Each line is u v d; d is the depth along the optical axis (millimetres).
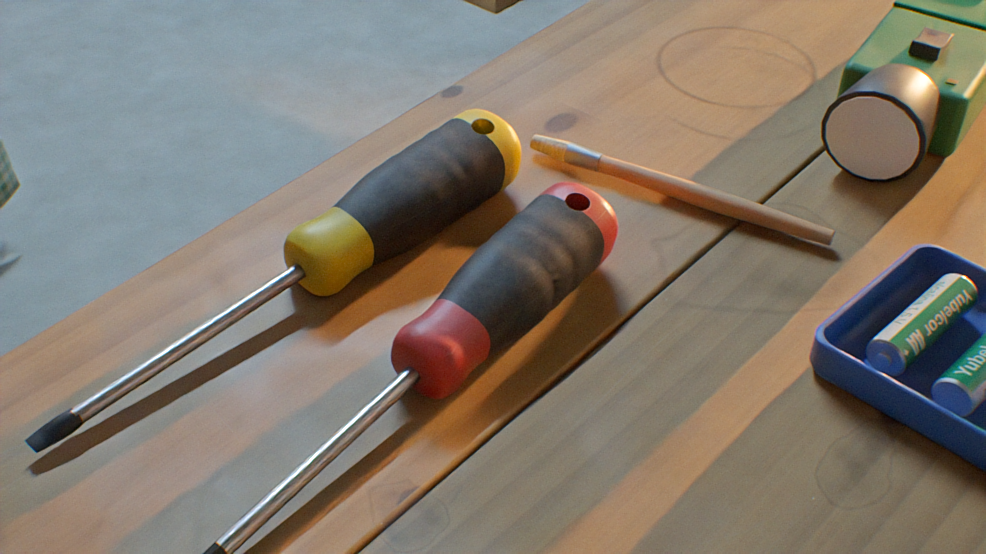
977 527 397
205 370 445
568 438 423
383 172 483
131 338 456
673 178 516
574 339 459
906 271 476
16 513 397
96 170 2055
